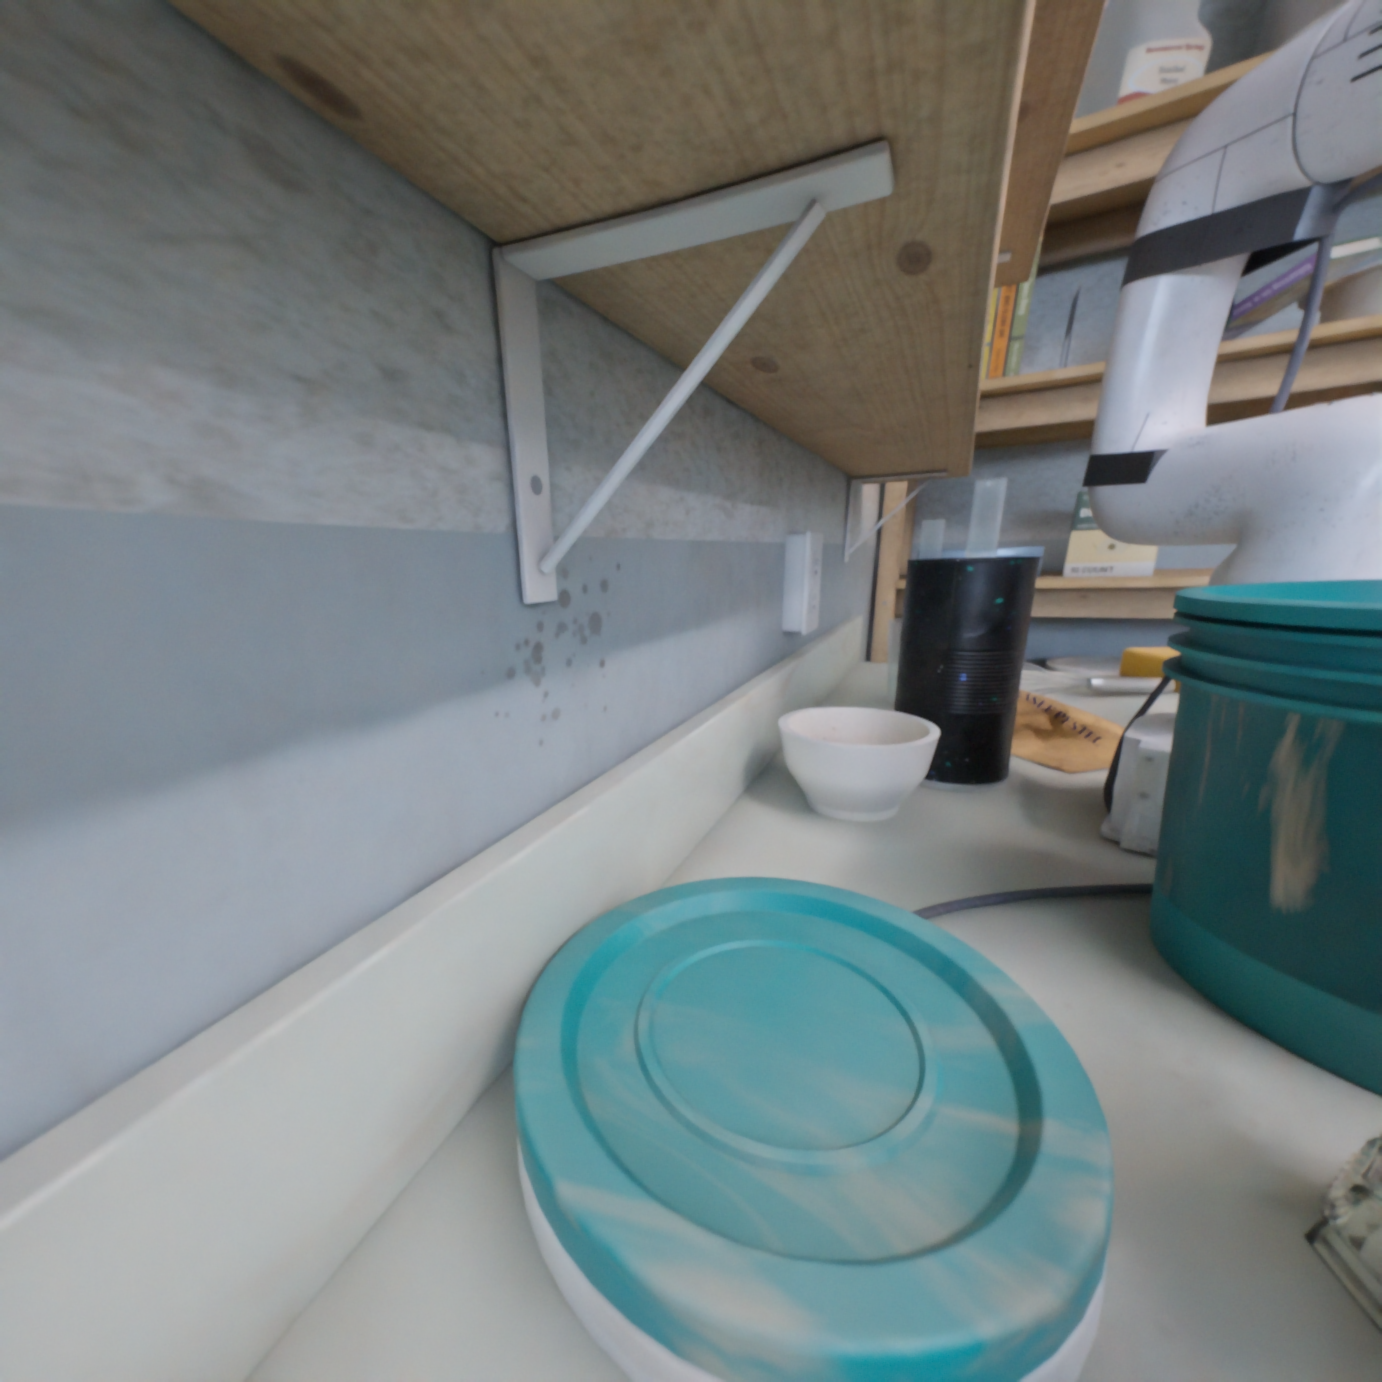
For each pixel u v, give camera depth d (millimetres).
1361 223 1311
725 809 502
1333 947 258
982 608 505
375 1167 203
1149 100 1078
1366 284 1129
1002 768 548
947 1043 240
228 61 161
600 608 334
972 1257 165
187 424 155
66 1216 134
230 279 162
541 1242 195
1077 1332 169
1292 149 395
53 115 135
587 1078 225
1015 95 173
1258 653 265
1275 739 263
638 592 372
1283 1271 200
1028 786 558
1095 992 306
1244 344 1090
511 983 258
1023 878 406
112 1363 146
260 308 168
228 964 175
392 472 207
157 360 149
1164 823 331
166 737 156
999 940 343
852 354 368
